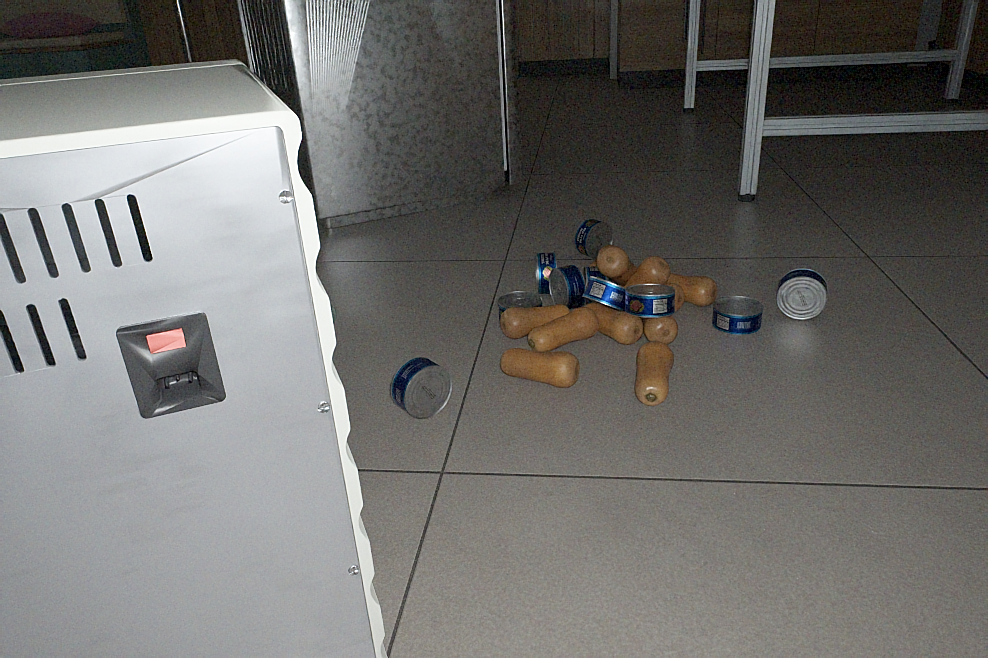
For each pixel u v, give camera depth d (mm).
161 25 4898
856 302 1373
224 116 394
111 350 423
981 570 763
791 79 3902
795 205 1940
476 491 927
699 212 1931
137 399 437
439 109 1964
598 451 991
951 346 1200
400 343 1323
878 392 1086
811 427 1014
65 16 3474
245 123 398
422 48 1884
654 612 737
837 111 3101
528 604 756
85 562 467
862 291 1417
